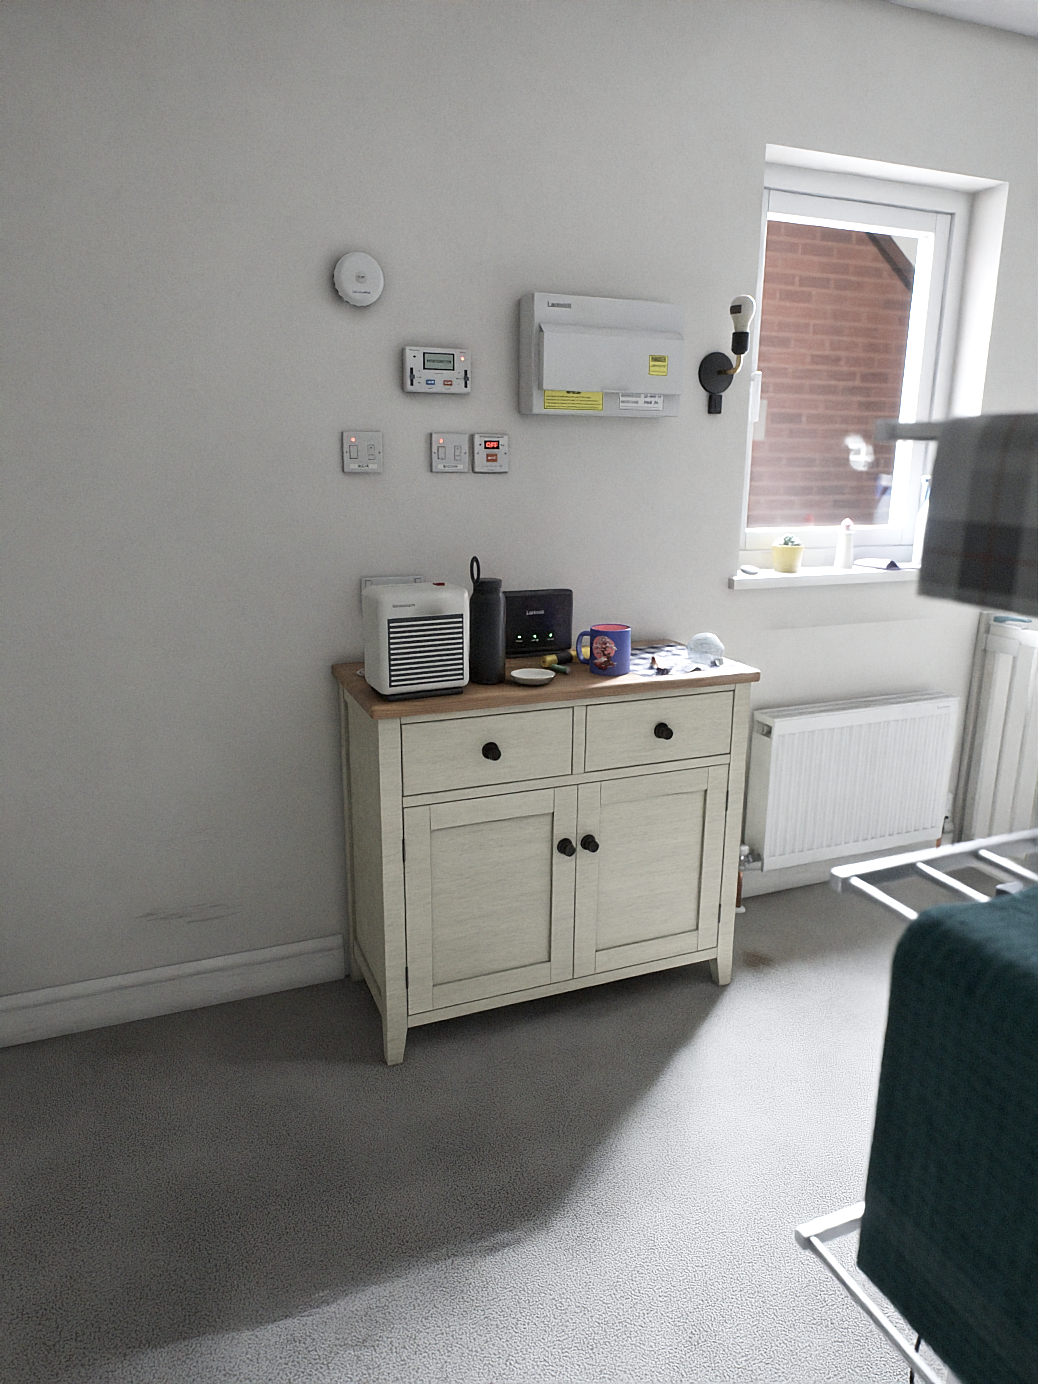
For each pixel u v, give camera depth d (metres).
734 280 2.283
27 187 1.698
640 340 2.101
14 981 2.016
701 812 2.152
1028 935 0.733
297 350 1.938
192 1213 1.590
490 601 1.894
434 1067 1.973
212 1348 1.351
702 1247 1.531
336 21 1.825
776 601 2.556
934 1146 0.742
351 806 2.165
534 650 2.220
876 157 2.354
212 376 1.888
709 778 2.128
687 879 2.182
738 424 2.381
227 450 1.931
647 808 2.091
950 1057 0.719
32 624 1.868
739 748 2.139
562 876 2.036
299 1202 1.615
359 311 1.967
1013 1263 0.679
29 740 1.915
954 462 0.681
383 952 1.922
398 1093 1.892
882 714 2.644
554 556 2.270
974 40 2.384
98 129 1.719
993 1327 0.702
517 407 2.147
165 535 1.924
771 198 2.414
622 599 2.370
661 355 2.129
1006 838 0.928
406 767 1.835
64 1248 1.518
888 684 2.785
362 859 2.097
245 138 1.812
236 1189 1.642
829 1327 1.393
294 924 2.234
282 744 2.120
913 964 0.746
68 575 1.872
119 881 2.052
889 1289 0.804
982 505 0.661
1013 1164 0.672
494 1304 1.425
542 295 2.020
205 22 1.743
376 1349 1.352
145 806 2.036
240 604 2.013
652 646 2.337
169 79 1.743
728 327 2.306
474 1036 2.079
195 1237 1.541
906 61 2.323
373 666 1.805
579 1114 1.837
